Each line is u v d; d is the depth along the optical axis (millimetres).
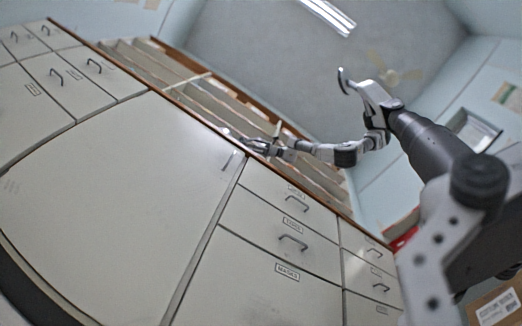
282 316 452
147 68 1523
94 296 260
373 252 919
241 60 2675
